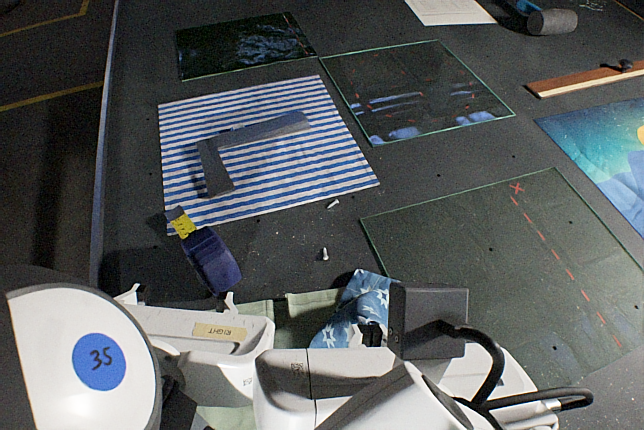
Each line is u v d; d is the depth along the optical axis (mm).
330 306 464
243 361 290
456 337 196
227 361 287
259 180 599
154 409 133
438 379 224
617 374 407
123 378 124
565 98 741
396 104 721
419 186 591
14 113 2107
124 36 907
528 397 204
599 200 573
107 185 596
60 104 2142
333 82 766
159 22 948
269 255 515
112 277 494
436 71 793
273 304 469
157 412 134
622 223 545
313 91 746
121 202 574
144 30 923
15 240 1541
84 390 110
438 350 213
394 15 956
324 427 161
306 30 903
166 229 543
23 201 1678
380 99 730
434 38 882
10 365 95
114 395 118
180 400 251
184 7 1001
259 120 690
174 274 497
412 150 641
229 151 641
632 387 396
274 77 778
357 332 314
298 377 240
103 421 110
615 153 640
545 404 247
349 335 329
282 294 480
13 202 1675
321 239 531
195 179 601
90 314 128
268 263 507
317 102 723
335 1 1008
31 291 119
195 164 621
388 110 709
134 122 693
